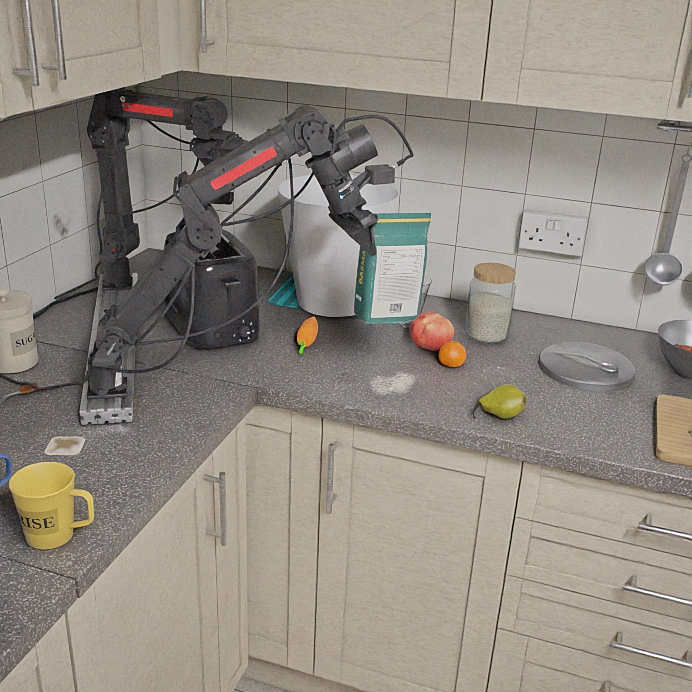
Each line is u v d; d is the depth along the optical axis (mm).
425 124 1980
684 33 1451
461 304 2107
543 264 2022
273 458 1782
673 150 1825
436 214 2060
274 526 1858
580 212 1943
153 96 1814
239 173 1439
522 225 1965
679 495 1502
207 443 1503
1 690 1098
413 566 1775
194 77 2124
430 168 2018
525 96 1579
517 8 1522
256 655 2038
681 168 1784
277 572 1912
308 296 1985
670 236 1860
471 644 1800
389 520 1746
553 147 1905
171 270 1488
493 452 1563
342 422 1679
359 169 2078
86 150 2027
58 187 1953
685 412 1627
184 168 2238
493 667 1806
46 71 1371
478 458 1609
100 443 1479
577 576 1649
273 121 2102
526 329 1988
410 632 1852
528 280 2050
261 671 2145
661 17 1458
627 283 1974
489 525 1662
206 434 1519
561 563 1649
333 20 1645
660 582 1593
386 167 1520
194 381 1694
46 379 1676
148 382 1682
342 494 1752
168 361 1493
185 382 1689
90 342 1762
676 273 1875
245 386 1684
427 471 1666
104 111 1822
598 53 1514
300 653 1985
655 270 1899
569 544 1619
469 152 1972
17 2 1282
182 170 2243
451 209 2042
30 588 1152
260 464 1800
